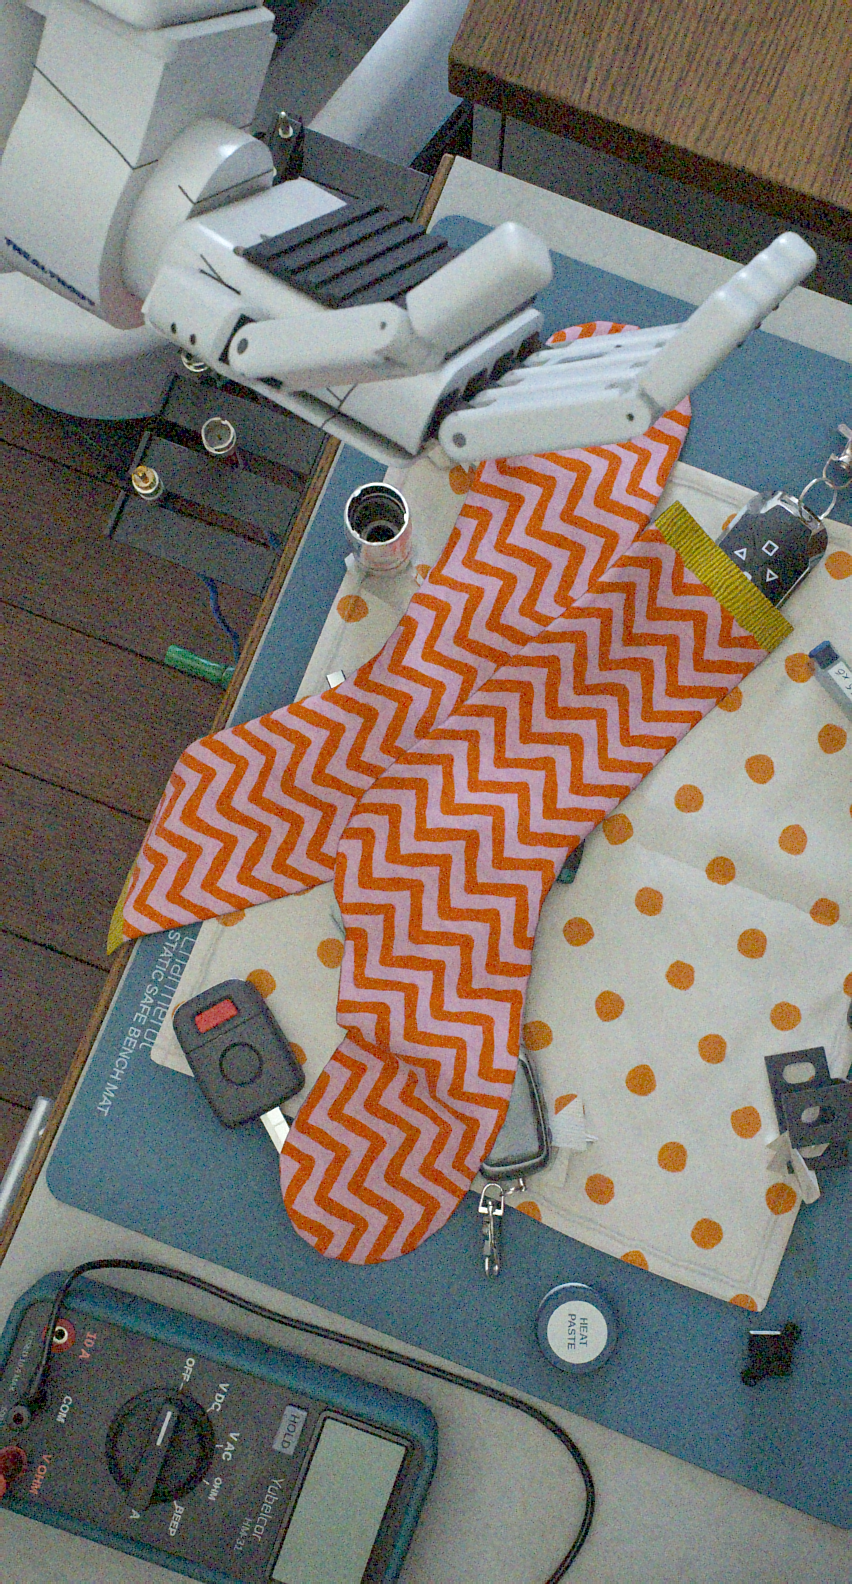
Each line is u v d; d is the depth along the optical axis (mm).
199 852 817
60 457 1590
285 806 812
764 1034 811
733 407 833
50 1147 815
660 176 931
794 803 818
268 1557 764
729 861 816
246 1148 811
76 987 1556
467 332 391
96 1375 770
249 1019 808
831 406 832
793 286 462
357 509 768
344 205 515
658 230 995
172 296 443
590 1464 802
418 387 461
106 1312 769
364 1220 804
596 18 849
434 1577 799
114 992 819
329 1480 766
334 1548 764
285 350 414
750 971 813
